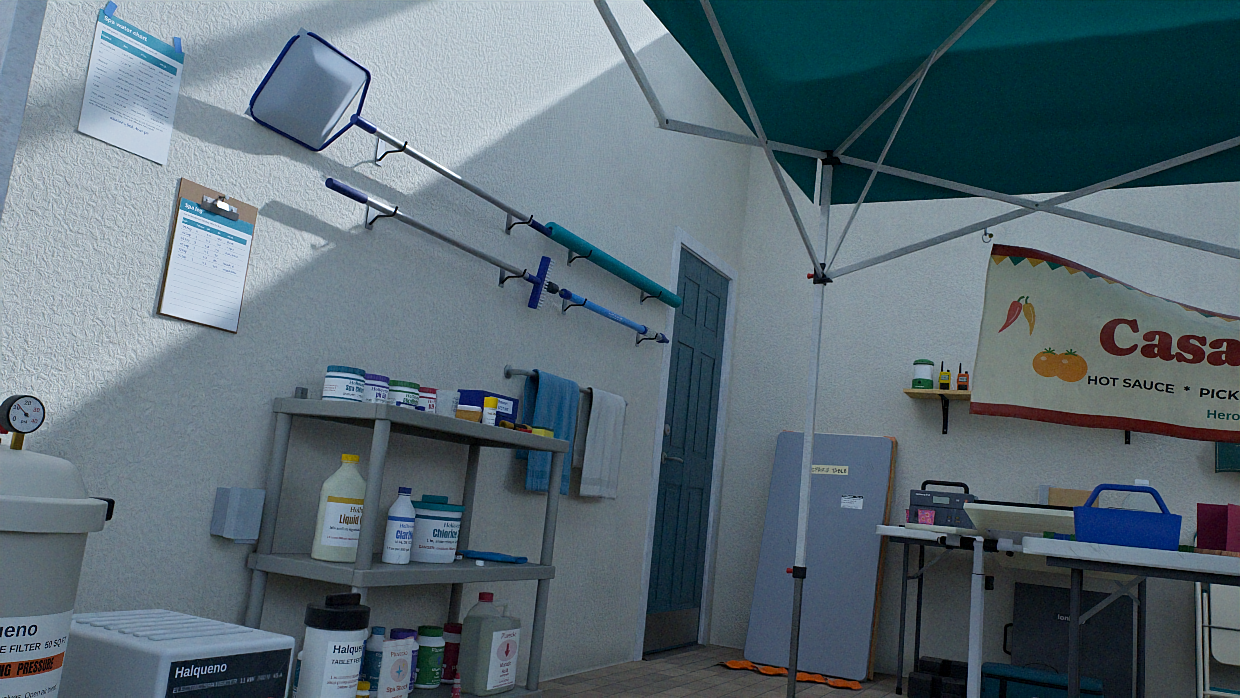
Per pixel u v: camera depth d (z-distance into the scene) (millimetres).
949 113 3367
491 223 3377
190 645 1656
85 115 2038
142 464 2177
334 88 2503
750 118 2907
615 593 4279
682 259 4885
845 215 5414
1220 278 4524
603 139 4102
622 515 4327
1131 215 4749
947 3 2860
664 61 4639
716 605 5324
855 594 4652
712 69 2795
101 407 2086
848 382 5227
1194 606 4327
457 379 3218
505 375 3463
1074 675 2559
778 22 2853
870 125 3548
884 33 2948
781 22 2852
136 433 2162
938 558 4510
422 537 2681
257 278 2460
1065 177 3366
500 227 3427
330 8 2670
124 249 2128
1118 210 4780
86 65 2042
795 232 5530
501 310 3442
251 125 2434
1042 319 3232
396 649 2504
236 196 2396
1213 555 2363
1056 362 3209
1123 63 2978
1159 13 2786
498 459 3443
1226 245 4539
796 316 5432
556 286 3623
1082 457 4644
